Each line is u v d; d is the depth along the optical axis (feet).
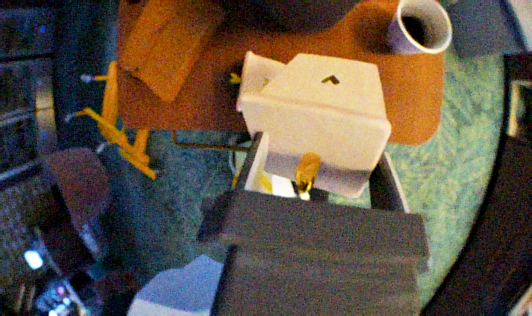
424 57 0.906
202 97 1.376
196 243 6.075
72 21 5.070
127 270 8.622
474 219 3.456
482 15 1.397
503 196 2.434
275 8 0.737
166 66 1.257
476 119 2.914
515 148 2.118
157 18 1.143
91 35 4.959
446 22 0.563
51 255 7.009
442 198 3.655
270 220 0.257
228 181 5.020
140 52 1.257
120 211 6.925
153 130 5.224
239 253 0.235
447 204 3.644
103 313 1.004
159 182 5.723
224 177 5.017
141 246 7.223
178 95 1.422
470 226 3.536
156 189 5.853
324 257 0.228
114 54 4.892
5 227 4.859
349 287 0.202
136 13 1.302
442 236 3.871
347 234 0.242
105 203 5.450
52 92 6.631
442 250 3.958
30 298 0.461
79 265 8.854
